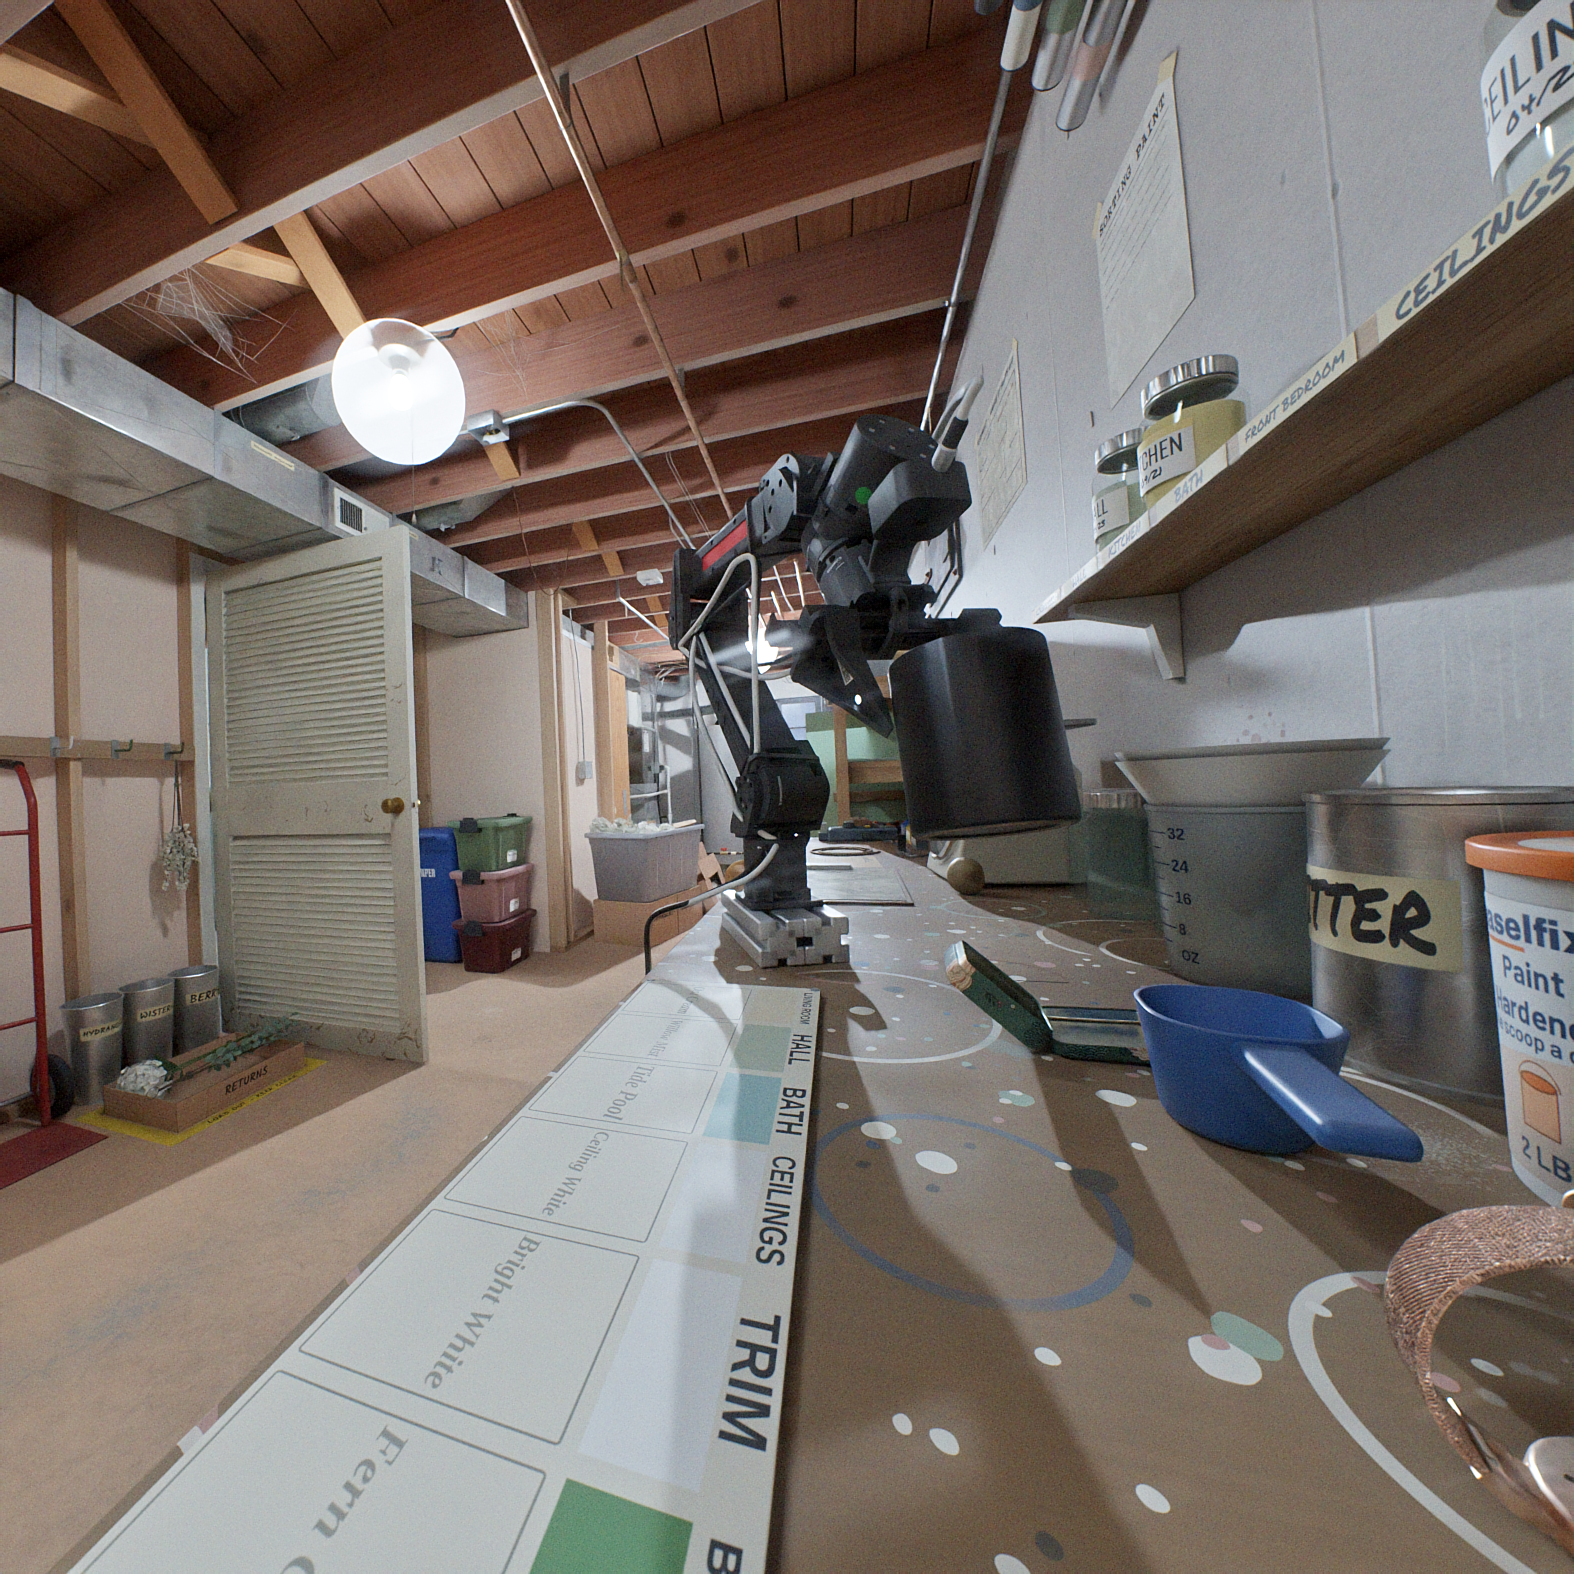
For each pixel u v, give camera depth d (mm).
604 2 949
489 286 1486
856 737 2460
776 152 1255
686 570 718
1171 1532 117
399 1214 1389
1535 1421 130
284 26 1074
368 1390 151
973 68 1129
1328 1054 219
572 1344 163
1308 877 323
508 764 3777
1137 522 523
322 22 1073
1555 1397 134
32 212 1388
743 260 1656
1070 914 650
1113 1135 253
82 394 1477
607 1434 139
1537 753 331
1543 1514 108
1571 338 273
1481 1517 114
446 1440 139
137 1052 2093
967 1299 177
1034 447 1141
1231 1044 230
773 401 2053
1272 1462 127
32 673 2022
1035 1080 304
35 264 1460
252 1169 1574
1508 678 345
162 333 1798
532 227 1447
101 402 1519
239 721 2498
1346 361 298
